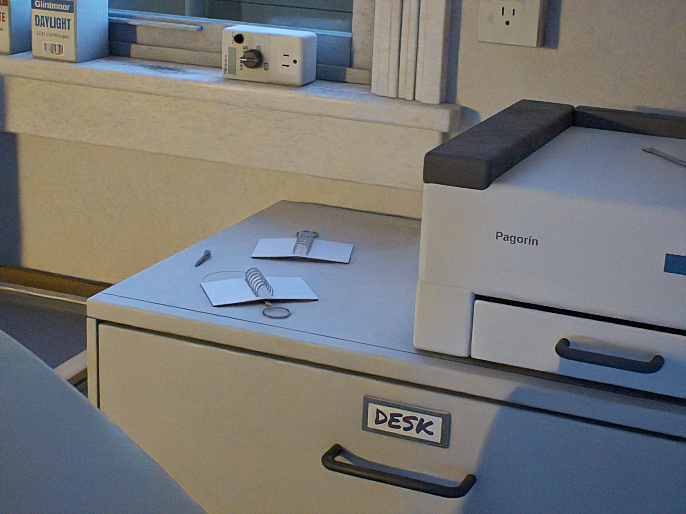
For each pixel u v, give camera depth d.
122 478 0.626
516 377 1.153
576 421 1.129
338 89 1.647
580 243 1.111
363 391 1.203
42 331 1.608
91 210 1.844
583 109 1.369
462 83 1.579
